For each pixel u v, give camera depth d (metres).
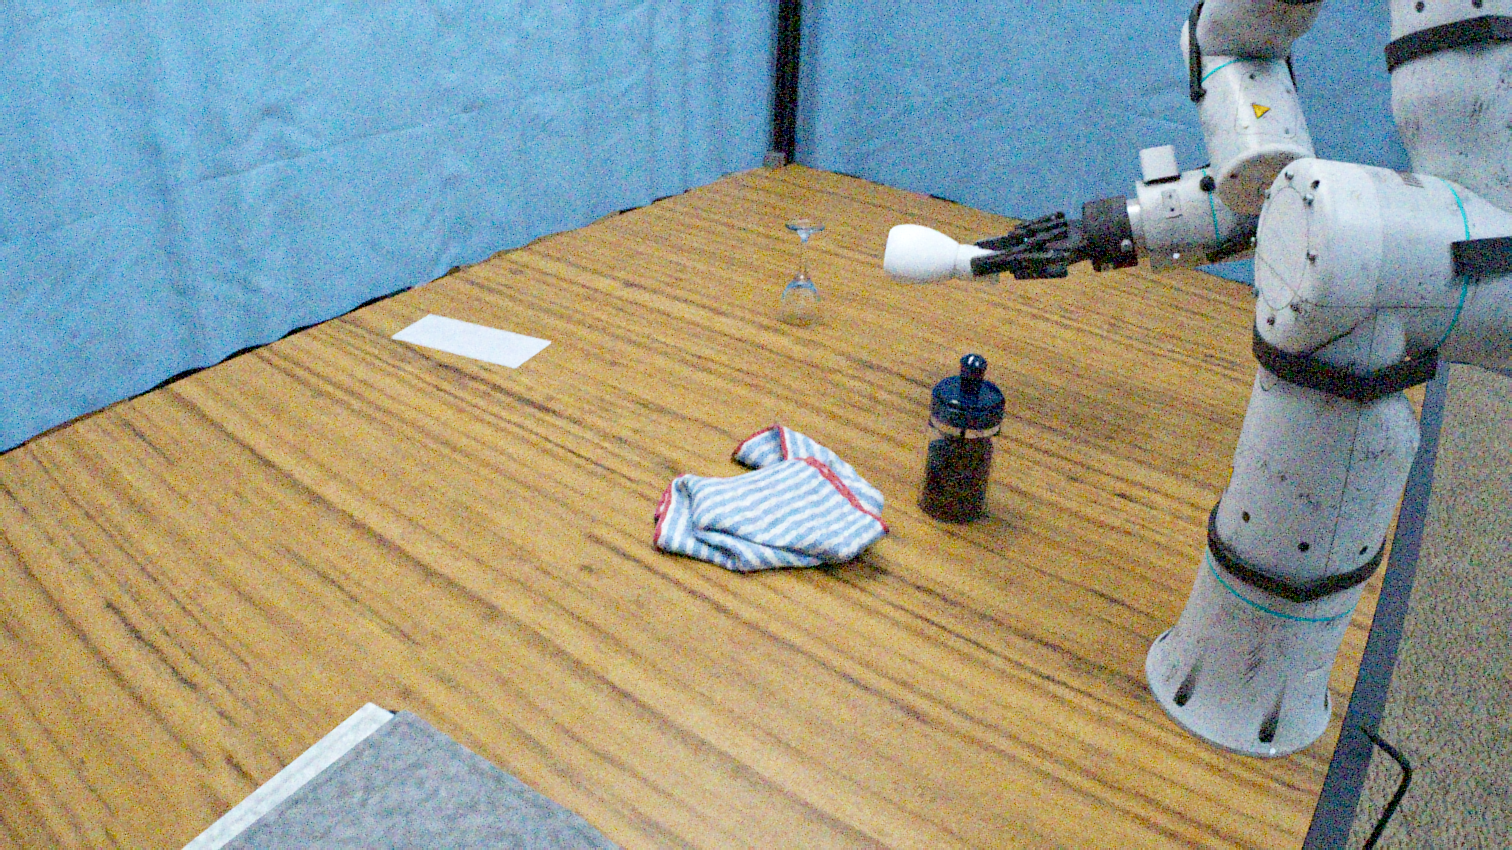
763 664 0.810
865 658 0.819
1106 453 1.106
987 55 1.726
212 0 1.071
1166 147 0.995
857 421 1.153
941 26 1.768
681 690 0.782
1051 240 1.051
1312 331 0.588
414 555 0.916
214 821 0.640
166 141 1.087
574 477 1.038
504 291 1.448
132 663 0.767
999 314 1.428
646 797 0.689
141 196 1.097
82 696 0.728
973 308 1.443
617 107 1.684
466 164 1.466
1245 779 0.697
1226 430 1.159
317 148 1.258
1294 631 0.679
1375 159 1.388
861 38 1.874
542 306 1.405
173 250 1.147
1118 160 1.665
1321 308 0.572
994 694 0.783
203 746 0.699
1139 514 1.003
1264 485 0.662
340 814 0.630
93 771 0.664
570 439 1.102
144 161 1.083
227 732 0.713
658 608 0.867
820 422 1.149
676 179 1.841
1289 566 0.661
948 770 0.715
